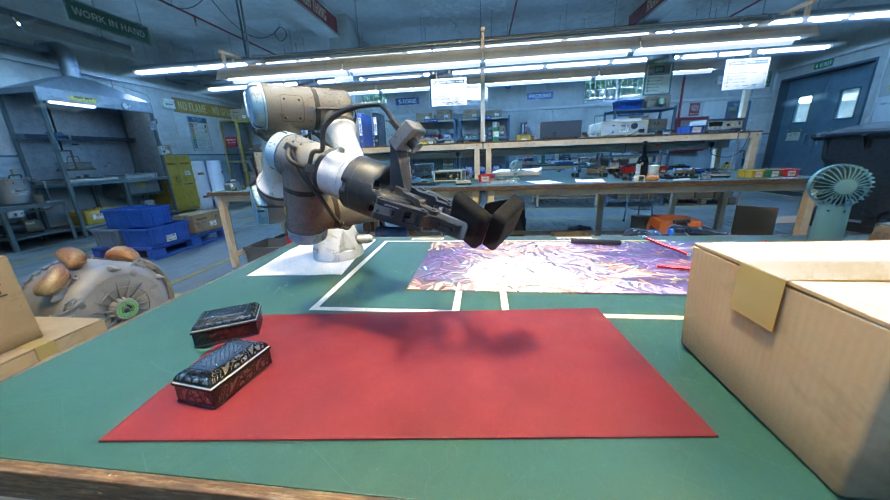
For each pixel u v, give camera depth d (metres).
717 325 0.346
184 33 6.063
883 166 3.225
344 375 0.377
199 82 7.347
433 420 0.308
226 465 0.273
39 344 1.052
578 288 0.590
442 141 8.282
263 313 0.542
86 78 5.248
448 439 0.290
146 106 5.517
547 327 0.463
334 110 0.581
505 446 0.281
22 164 4.470
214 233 4.641
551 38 2.906
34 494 0.280
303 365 0.398
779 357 0.275
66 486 0.272
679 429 0.289
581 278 0.635
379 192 0.383
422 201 0.381
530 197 7.060
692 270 0.384
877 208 3.302
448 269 0.712
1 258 1.010
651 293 0.559
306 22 4.932
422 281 0.650
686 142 2.903
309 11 4.630
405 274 0.696
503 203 0.379
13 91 4.187
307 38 6.543
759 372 0.295
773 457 0.262
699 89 7.295
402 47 2.810
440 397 0.337
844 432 0.226
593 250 0.807
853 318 0.220
